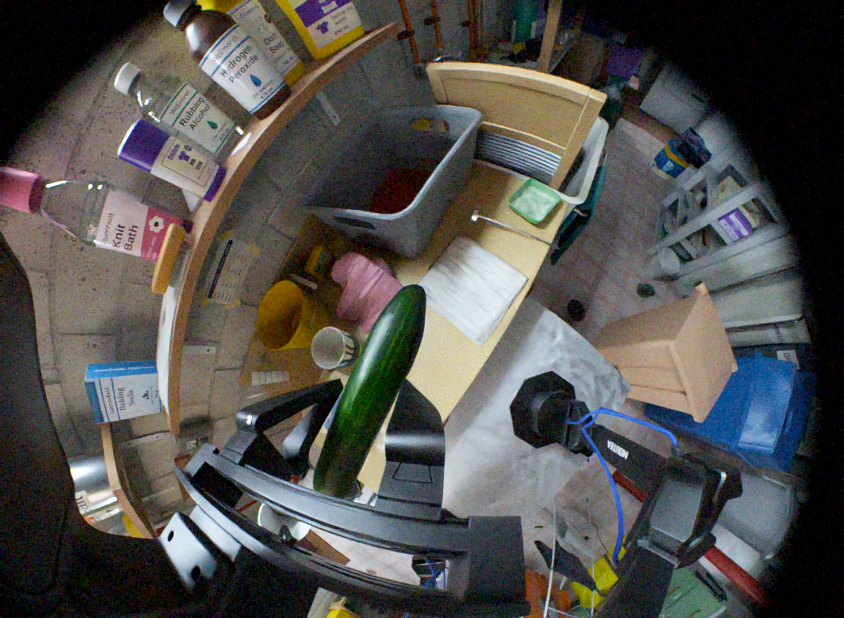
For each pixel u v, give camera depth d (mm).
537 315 380
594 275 696
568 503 912
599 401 331
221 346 394
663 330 267
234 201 206
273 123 83
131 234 78
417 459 55
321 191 264
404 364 121
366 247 383
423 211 228
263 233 304
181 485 422
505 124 123
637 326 429
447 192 241
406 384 112
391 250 348
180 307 163
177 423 236
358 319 399
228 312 364
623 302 628
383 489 52
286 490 56
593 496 824
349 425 124
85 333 97
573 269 757
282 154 192
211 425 483
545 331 378
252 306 410
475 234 296
